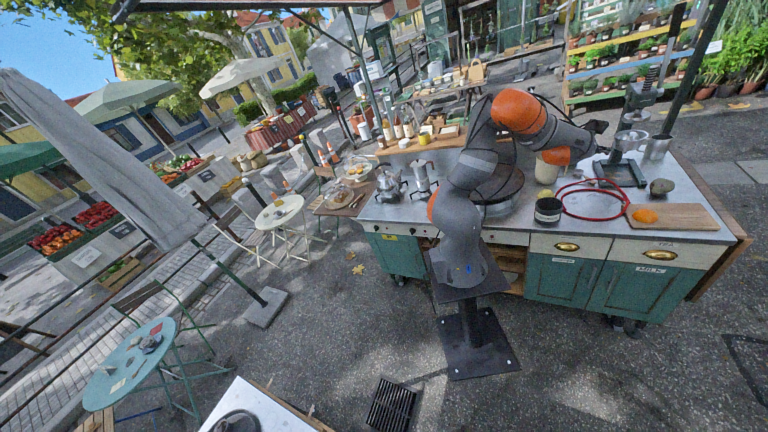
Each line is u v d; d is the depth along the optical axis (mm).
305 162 4893
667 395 1228
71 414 2271
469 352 1648
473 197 1339
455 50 9510
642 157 1287
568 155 934
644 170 1218
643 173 1206
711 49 2574
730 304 1412
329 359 1941
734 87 2669
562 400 1336
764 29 2308
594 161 1351
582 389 1343
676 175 1135
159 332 1780
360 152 5153
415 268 1876
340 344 2007
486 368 1549
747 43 2413
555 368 1448
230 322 2606
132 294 2153
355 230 3127
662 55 2876
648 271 1083
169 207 1684
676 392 1225
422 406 1517
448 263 1080
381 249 1897
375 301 2214
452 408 1463
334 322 2186
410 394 1604
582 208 1166
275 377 1973
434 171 1802
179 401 2090
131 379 1526
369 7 1727
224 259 3426
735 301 1414
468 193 978
